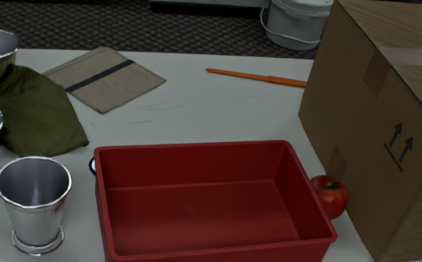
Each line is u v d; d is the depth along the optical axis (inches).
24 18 101.32
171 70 42.99
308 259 28.57
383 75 29.73
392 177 29.21
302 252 27.98
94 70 41.18
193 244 30.22
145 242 29.82
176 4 109.25
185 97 40.59
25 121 34.71
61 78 39.86
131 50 97.96
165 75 42.35
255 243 30.91
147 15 108.52
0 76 35.13
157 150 31.20
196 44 102.72
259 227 31.87
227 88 42.25
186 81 42.15
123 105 38.81
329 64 35.63
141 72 41.86
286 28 103.94
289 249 27.51
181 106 39.70
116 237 29.77
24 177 27.99
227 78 43.29
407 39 31.68
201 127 38.24
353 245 32.03
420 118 26.78
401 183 28.43
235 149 32.51
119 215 30.99
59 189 28.19
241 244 30.71
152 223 30.92
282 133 39.07
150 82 41.02
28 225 26.49
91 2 109.49
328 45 35.65
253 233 31.46
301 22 102.25
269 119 40.08
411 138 27.53
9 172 27.13
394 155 28.99
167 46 100.71
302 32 103.77
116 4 110.25
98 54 42.92
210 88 41.92
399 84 28.39
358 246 32.02
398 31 32.29
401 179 28.42
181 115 38.92
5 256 27.82
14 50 34.50
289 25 103.28
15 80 36.19
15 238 28.35
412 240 29.97
